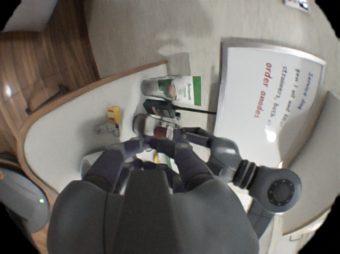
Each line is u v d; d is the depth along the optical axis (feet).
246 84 1.256
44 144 0.523
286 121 1.155
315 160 0.745
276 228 1.730
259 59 1.025
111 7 1.506
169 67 1.715
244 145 1.713
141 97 1.350
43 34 1.307
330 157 0.451
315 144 0.827
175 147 0.396
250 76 1.181
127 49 1.894
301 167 1.029
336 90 0.471
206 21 1.115
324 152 0.595
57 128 0.606
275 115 1.219
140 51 1.796
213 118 1.812
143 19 1.441
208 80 1.530
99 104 0.889
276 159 1.486
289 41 0.732
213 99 1.643
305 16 0.396
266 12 0.708
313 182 0.635
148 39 1.606
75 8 1.673
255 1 0.697
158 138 0.507
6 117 0.949
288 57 0.812
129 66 2.095
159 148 0.488
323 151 0.621
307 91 0.820
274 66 0.963
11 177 0.663
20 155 0.346
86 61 2.505
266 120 1.324
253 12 0.792
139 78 1.257
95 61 2.543
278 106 1.145
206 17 1.086
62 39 1.768
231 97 1.447
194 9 1.085
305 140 1.081
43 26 0.767
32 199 0.970
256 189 0.456
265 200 0.396
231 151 0.635
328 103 0.609
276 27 0.742
